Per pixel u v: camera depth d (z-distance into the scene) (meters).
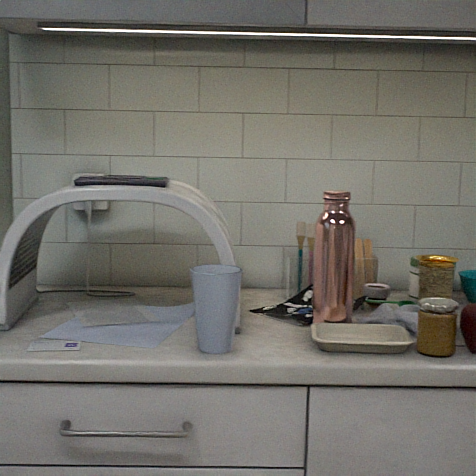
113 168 1.770
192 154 1.768
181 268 1.810
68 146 1.760
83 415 1.293
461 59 1.746
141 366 1.271
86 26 1.471
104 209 1.785
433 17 1.427
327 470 1.317
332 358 1.304
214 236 1.400
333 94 1.753
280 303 1.678
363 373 1.280
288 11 1.418
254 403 1.295
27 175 1.769
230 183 1.781
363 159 1.778
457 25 1.430
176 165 1.772
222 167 1.775
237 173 1.777
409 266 1.820
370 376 1.281
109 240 1.797
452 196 1.795
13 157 1.762
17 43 1.722
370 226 1.803
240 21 1.419
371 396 1.297
